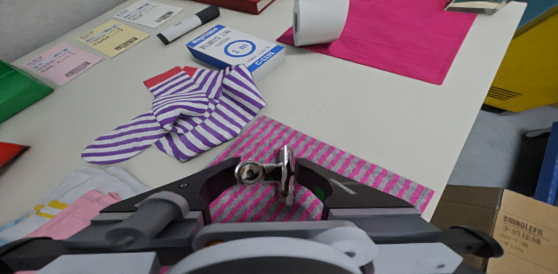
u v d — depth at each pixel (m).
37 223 0.132
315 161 0.150
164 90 0.199
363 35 0.220
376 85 0.186
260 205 0.137
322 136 0.165
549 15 0.570
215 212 0.137
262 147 0.159
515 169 0.850
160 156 0.167
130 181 0.154
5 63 0.218
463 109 0.167
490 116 0.981
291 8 0.260
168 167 0.162
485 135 0.935
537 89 0.765
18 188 0.163
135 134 0.171
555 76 0.693
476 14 0.224
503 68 0.753
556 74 0.686
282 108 0.182
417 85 0.182
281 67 0.208
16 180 0.167
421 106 0.171
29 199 0.158
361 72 0.196
